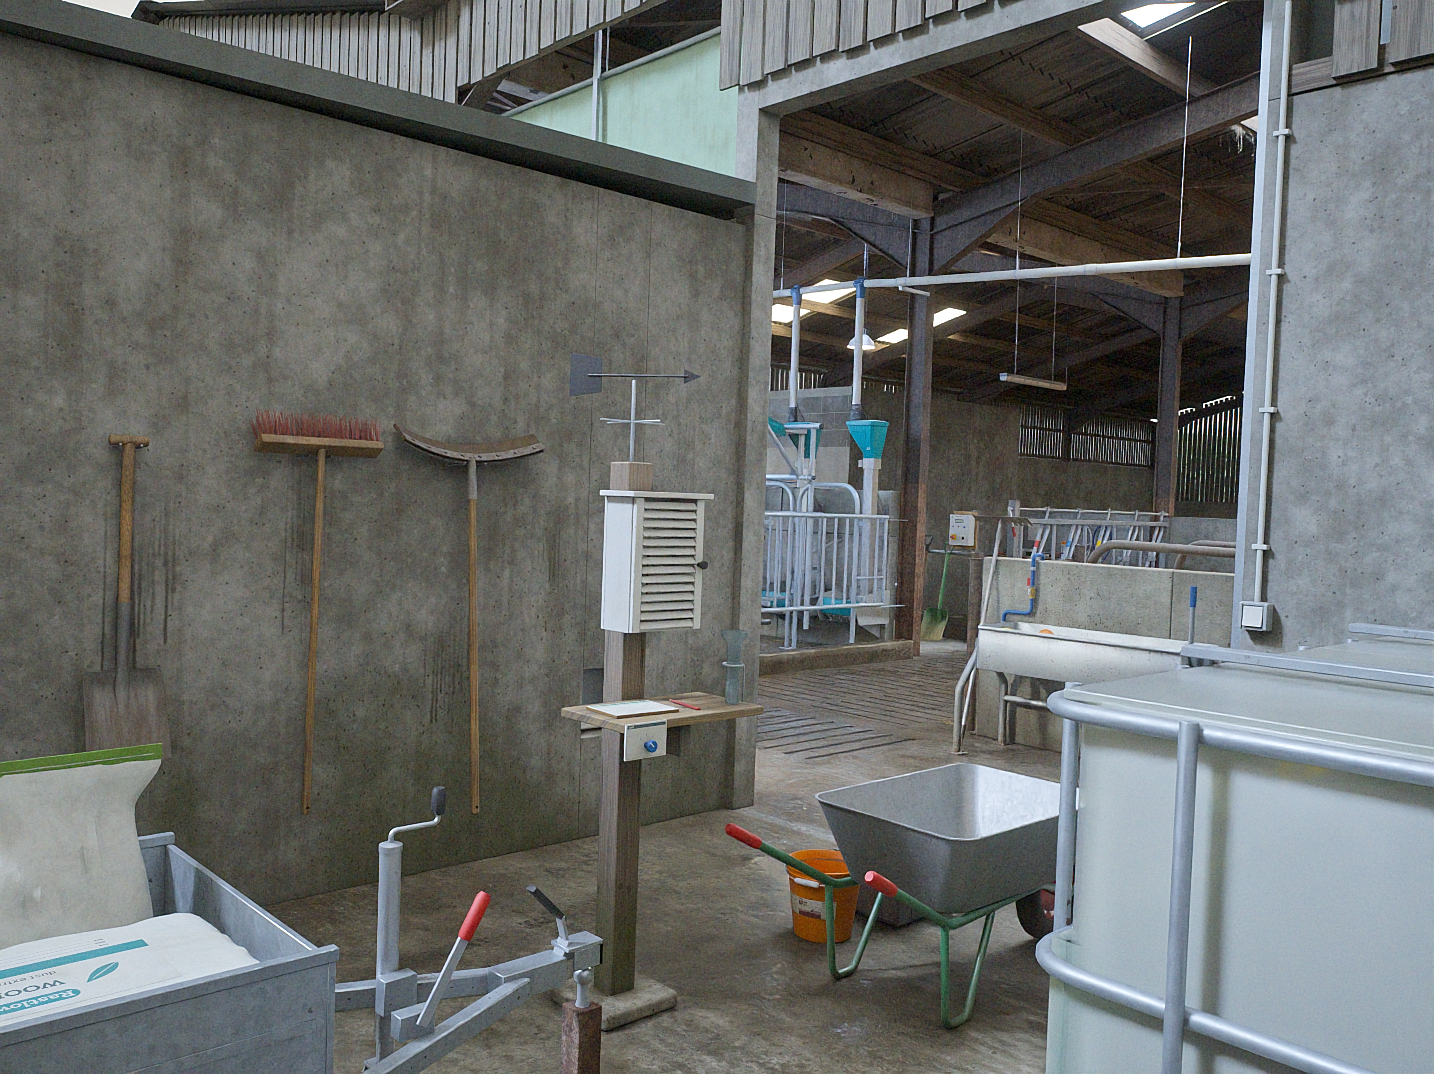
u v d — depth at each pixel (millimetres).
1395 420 3549
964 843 3288
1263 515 3812
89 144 3665
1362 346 3618
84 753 2277
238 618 4057
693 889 4516
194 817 3989
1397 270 3547
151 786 3888
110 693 3766
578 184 4943
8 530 3567
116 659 3773
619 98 6694
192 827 3986
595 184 5205
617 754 3393
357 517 4339
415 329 4461
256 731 4120
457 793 4689
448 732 4647
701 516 3368
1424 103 3494
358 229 4285
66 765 2252
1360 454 3621
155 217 3808
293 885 4241
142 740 3776
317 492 4112
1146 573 6899
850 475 14673
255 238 4032
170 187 3835
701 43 6183
